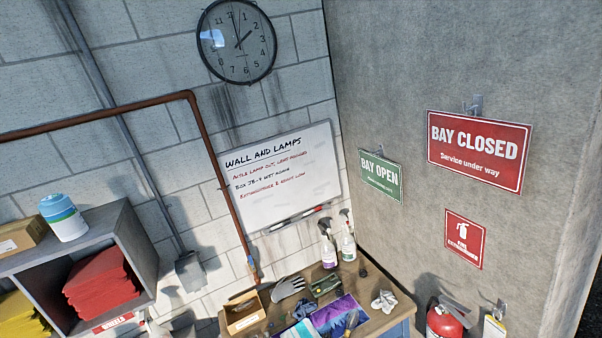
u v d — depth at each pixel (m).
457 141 0.804
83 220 0.921
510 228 0.775
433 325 1.051
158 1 0.991
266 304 1.484
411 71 0.905
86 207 1.098
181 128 1.152
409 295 1.419
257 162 1.326
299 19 1.212
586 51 0.512
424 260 1.197
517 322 0.863
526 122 0.645
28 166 0.984
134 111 1.065
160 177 1.178
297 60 1.265
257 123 1.279
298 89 1.310
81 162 1.045
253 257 1.500
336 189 1.576
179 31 1.045
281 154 1.365
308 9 1.215
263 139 1.300
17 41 0.876
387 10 0.909
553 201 0.650
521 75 0.621
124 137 1.078
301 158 1.419
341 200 1.632
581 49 0.517
